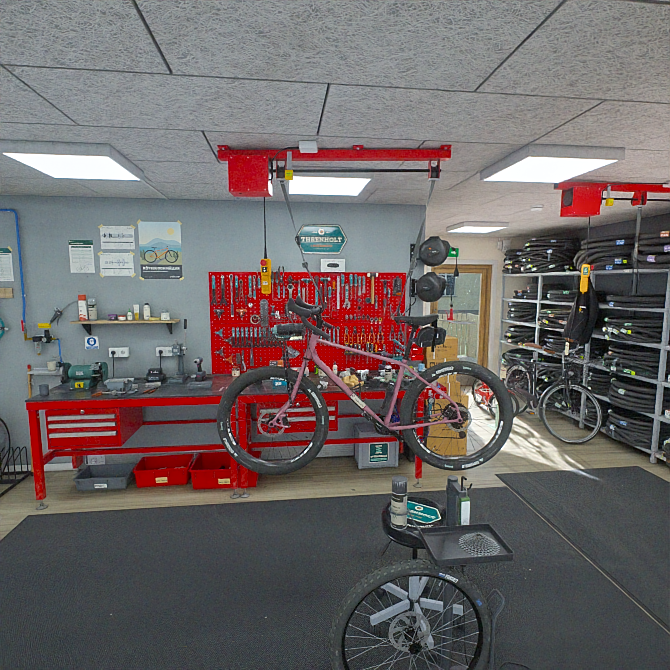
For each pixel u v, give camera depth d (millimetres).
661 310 4177
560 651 2092
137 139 2328
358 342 4320
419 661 2036
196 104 1871
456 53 1454
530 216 4984
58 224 3863
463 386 7504
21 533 3073
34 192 3693
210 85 1692
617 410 4903
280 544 2947
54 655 2066
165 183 3355
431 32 1333
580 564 2740
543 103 1857
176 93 1763
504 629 2225
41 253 3875
